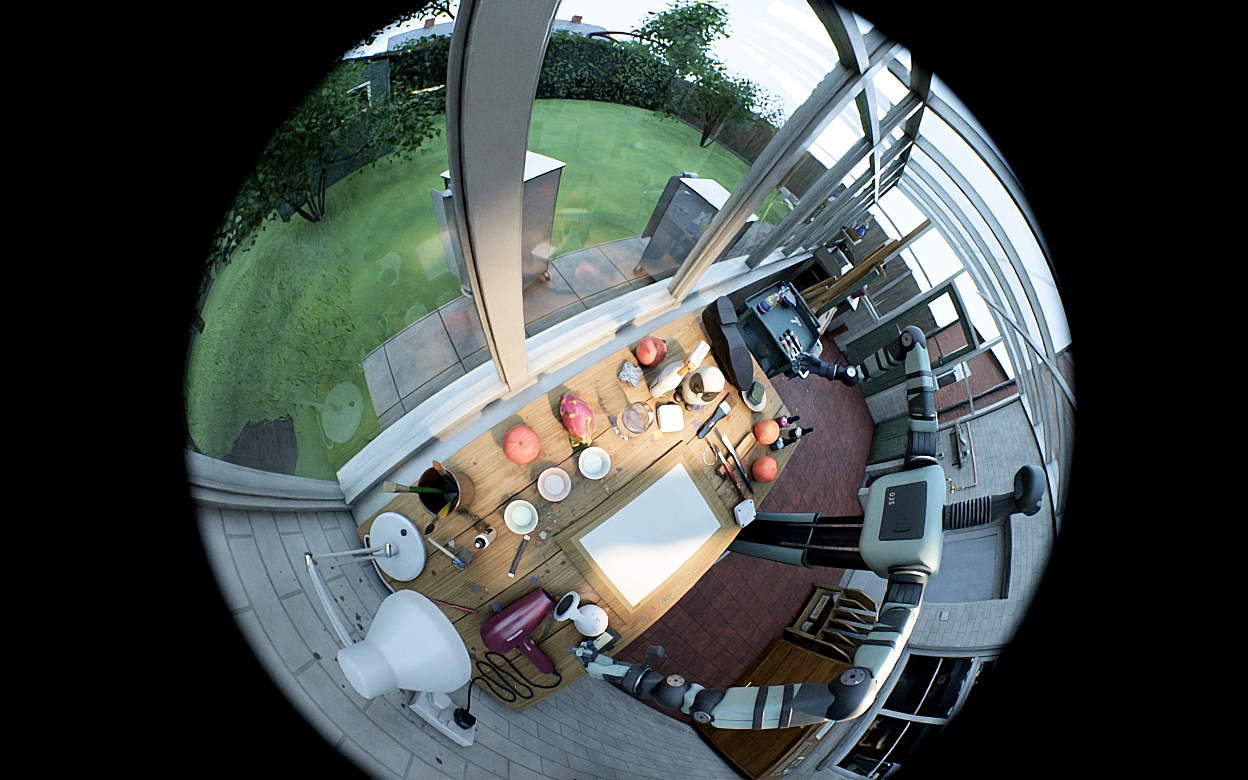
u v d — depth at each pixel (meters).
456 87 0.054
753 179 0.422
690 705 0.212
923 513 0.276
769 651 1.271
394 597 0.149
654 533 0.595
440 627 0.150
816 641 1.087
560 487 0.564
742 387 0.764
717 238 0.611
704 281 0.962
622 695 0.923
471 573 0.439
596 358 0.748
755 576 1.496
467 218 0.185
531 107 0.110
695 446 0.712
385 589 0.342
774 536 0.869
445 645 0.137
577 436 0.573
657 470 0.646
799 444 1.990
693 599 1.323
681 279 0.791
